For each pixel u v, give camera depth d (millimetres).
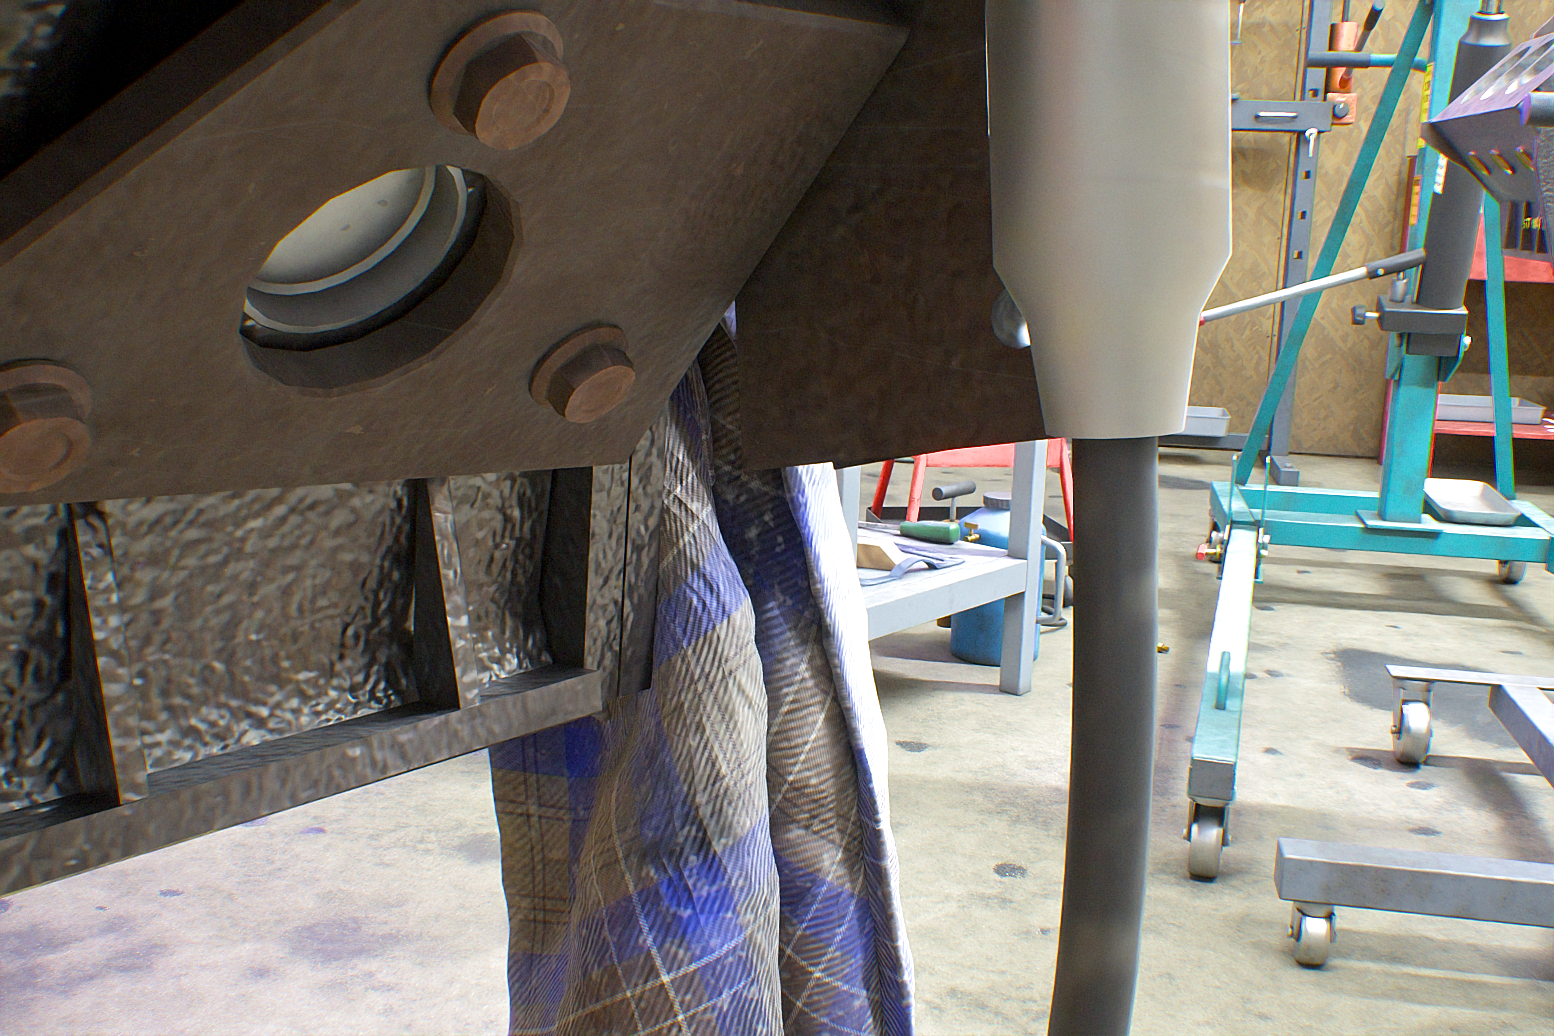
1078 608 115
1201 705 1955
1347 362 4862
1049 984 1607
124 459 248
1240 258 4860
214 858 1833
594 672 365
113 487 252
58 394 223
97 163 205
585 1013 384
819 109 289
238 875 1792
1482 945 1721
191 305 231
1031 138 106
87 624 280
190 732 307
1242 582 2582
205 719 310
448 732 334
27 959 1588
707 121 271
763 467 328
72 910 1695
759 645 392
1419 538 3044
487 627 363
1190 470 4616
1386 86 3015
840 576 398
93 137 206
